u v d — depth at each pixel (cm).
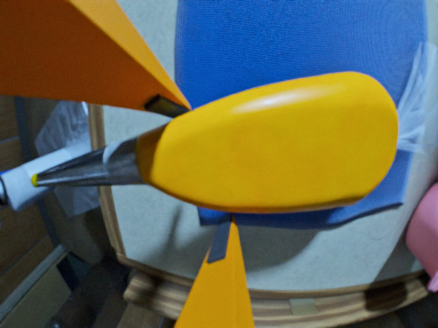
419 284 14.5
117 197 13.8
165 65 10.0
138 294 14.8
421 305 81.3
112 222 15.0
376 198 11.5
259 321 14.5
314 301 16.3
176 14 8.8
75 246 141.0
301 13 8.2
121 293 114.2
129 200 13.7
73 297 82.3
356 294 16.4
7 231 75.5
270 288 15.9
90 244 132.9
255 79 9.8
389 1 6.6
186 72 9.9
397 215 12.0
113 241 16.0
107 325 88.4
